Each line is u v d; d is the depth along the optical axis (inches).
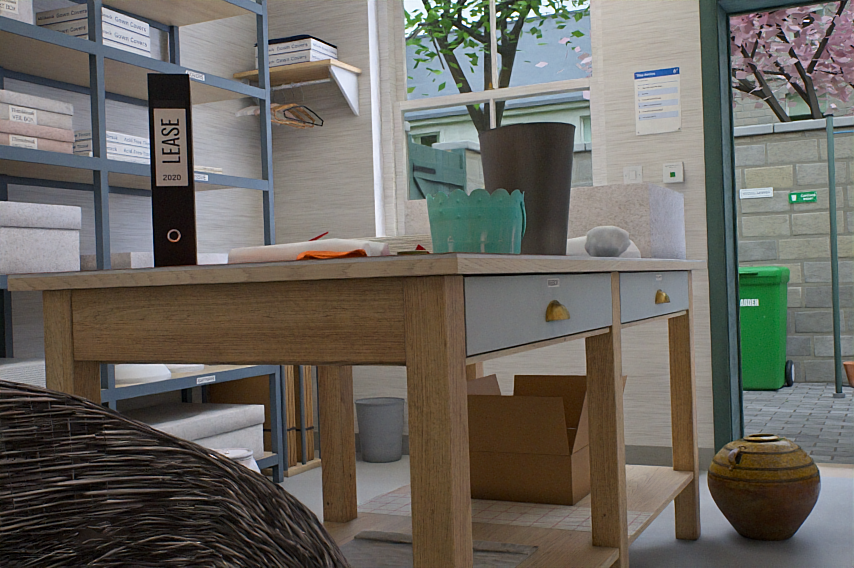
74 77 148.55
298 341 60.09
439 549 55.83
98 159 130.07
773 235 288.06
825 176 281.42
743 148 291.36
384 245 84.91
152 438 55.99
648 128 166.97
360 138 192.37
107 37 139.13
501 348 63.11
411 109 193.36
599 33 174.63
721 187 161.44
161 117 65.92
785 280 269.57
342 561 54.57
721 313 161.62
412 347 56.37
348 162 193.68
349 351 58.48
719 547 117.73
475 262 55.50
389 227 194.29
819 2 163.02
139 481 54.71
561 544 90.13
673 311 112.24
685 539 121.64
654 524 129.61
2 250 116.30
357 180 192.84
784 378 275.21
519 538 92.73
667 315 111.06
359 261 56.03
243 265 59.67
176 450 55.95
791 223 285.83
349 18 193.00
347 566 54.54
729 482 118.63
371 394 192.28
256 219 198.27
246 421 158.32
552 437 105.35
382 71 194.37
